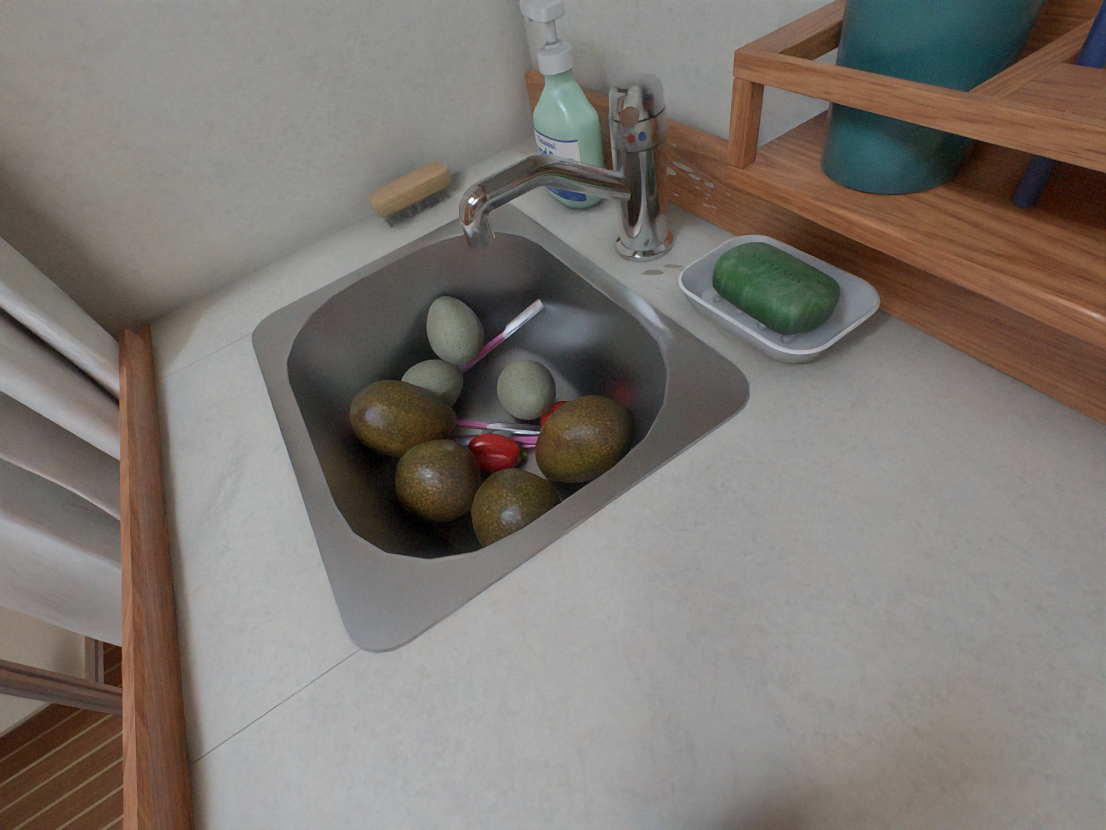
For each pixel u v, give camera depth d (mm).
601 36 471
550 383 494
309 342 488
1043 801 193
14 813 1064
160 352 506
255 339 484
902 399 311
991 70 201
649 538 288
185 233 516
